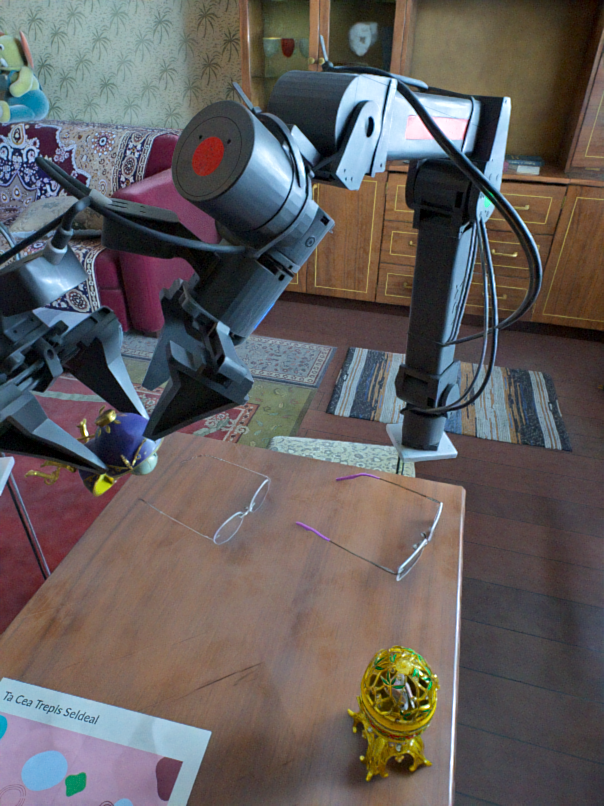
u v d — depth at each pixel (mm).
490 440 1946
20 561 1448
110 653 531
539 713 1151
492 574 1452
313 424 2004
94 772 444
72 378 2228
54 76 3004
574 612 1360
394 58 2276
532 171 2301
